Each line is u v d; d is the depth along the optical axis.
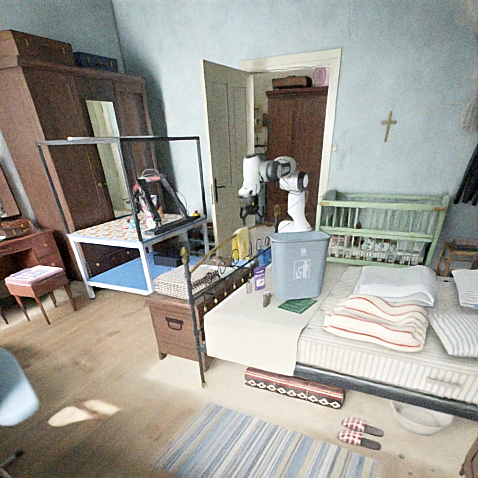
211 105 3.158
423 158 3.345
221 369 2.505
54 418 2.110
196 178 4.517
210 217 4.756
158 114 4.256
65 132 3.101
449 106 3.054
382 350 1.621
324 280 2.408
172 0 3.518
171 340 2.455
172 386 2.349
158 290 2.323
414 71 3.026
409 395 1.635
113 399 2.250
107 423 2.060
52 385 2.398
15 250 3.099
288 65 3.399
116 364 2.601
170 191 3.359
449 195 3.169
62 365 2.610
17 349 2.832
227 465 1.765
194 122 4.118
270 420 2.042
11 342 2.935
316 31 3.162
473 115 1.413
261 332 1.816
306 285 2.074
